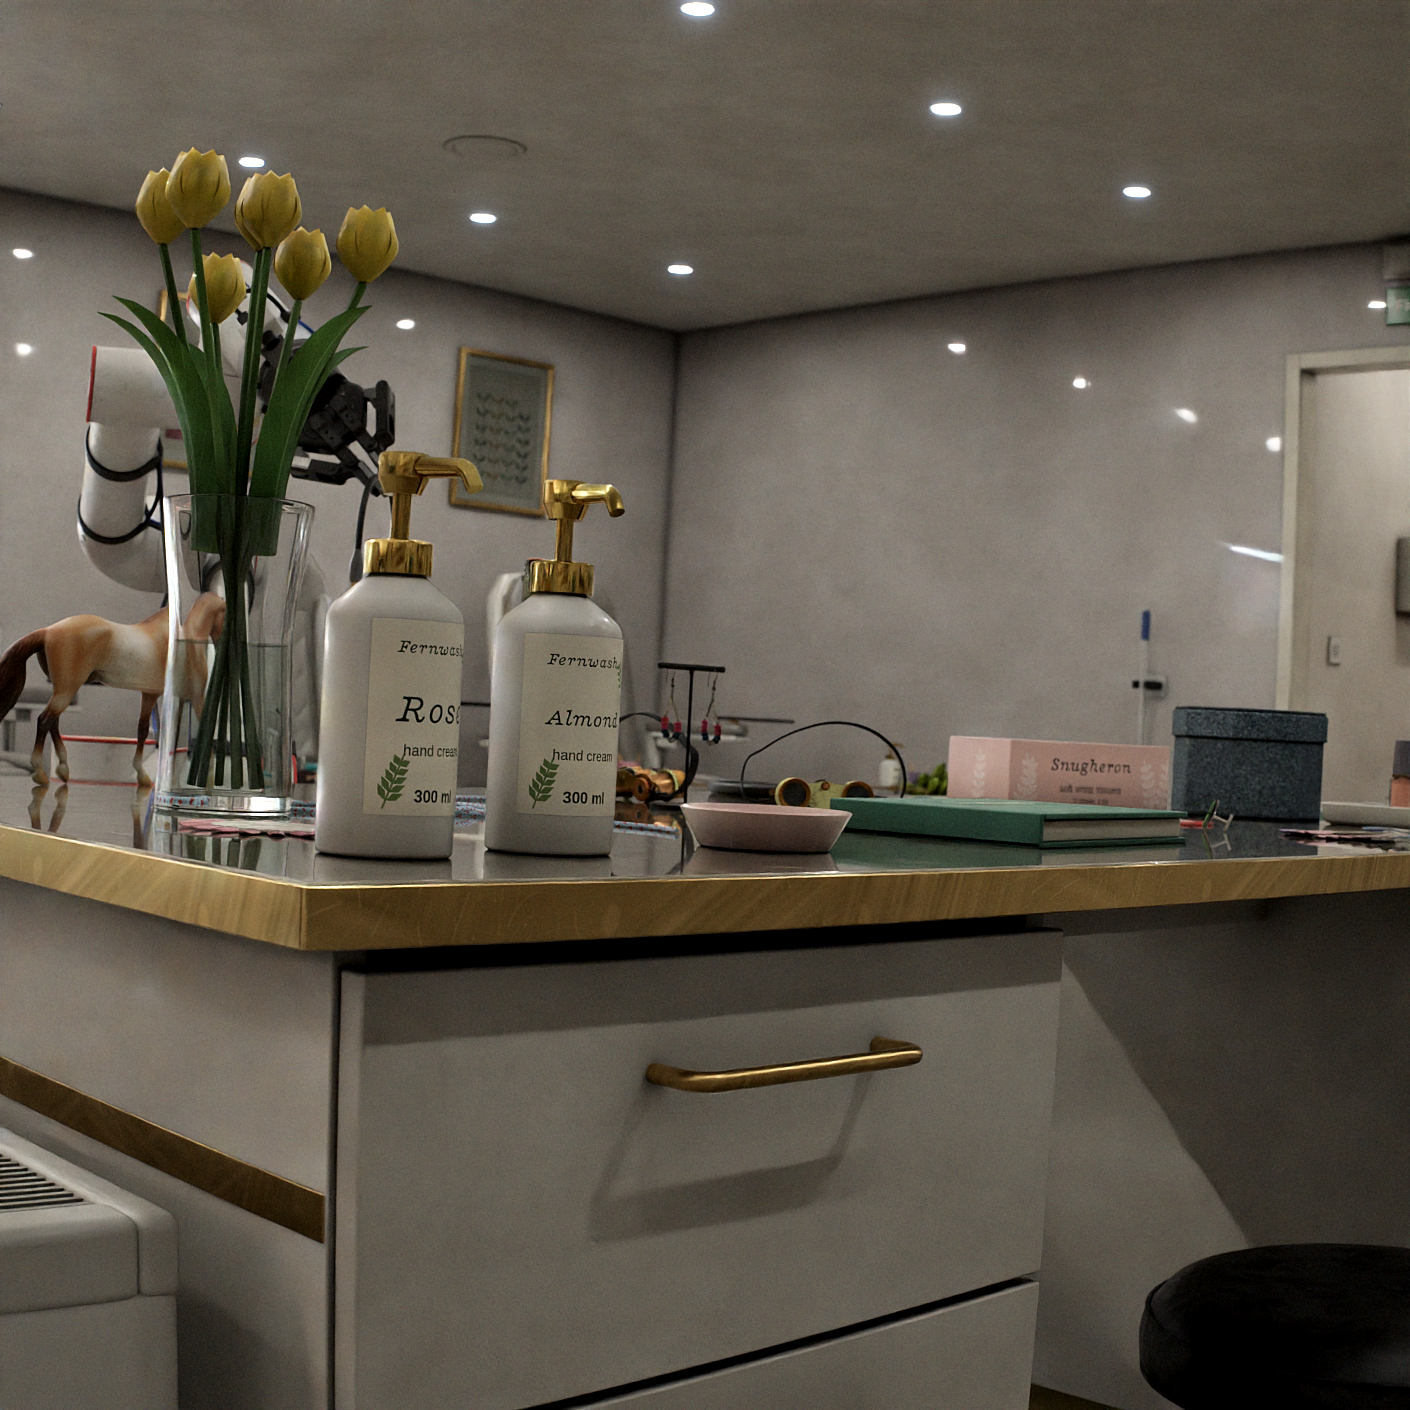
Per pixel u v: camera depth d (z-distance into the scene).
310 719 6.230
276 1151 0.831
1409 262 5.725
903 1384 1.054
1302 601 6.091
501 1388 0.849
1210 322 6.301
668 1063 0.917
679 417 8.076
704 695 7.908
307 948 0.746
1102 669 6.567
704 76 4.776
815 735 7.476
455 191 5.971
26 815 1.029
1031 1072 1.126
